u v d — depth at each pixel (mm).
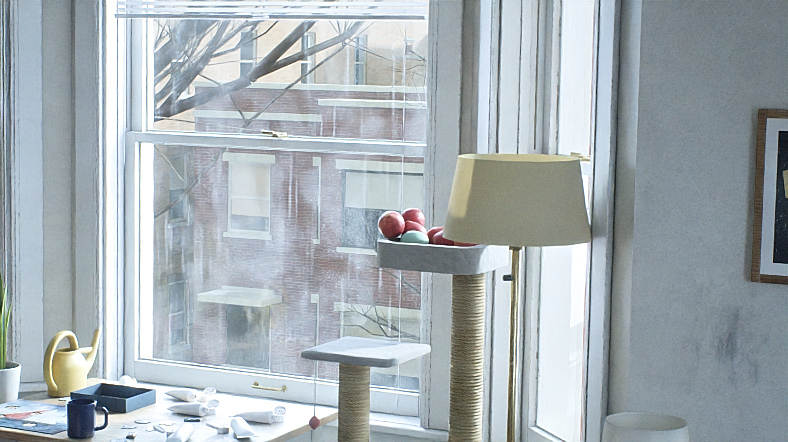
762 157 3539
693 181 3634
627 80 3725
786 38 3512
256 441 4257
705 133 3612
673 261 3671
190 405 4539
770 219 3548
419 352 4230
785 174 3524
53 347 4713
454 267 3946
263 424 4454
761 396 3606
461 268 3942
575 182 3739
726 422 3648
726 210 3605
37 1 5240
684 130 3633
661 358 3704
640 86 3671
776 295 3571
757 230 3558
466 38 4667
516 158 3972
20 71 5246
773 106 3538
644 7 3650
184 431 4228
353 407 4291
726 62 3576
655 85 3655
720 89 3588
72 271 5390
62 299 5392
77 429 4240
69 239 5378
